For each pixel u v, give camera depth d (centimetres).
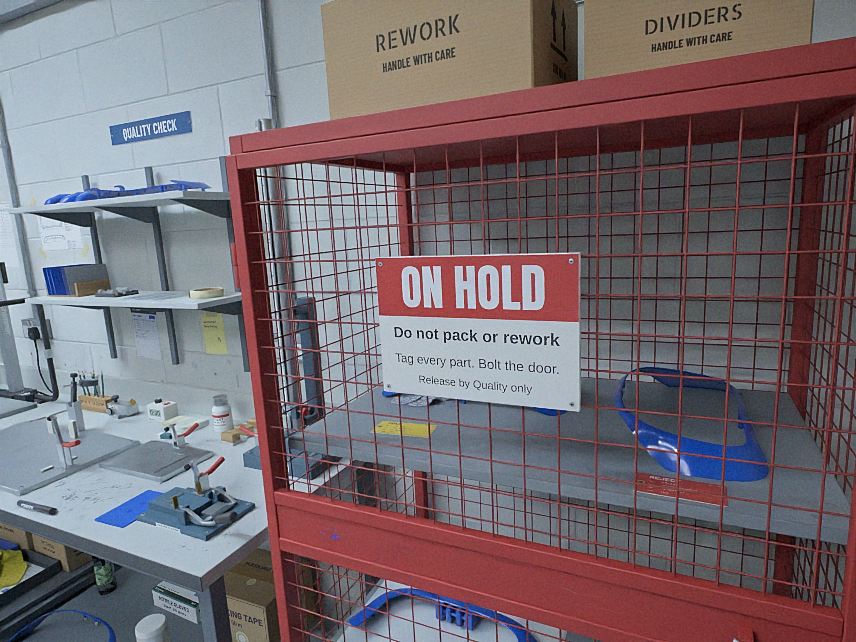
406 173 143.0
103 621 186.2
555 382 71.1
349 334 166.1
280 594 103.2
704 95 58.1
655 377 119.9
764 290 115.8
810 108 87.0
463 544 82.6
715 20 75.9
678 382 119.8
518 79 83.0
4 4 201.2
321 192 160.9
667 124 95.7
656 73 61.7
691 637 70.2
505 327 72.8
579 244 130.9
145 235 198.3
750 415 102.2
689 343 120.9
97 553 118.4
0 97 221.0
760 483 77.1
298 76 156.9
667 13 78.0
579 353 69.1
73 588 218.4
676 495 68.1
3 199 233.6
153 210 189.1
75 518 128.0
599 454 89.1
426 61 89.5
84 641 185.6
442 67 88.4
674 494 75.1
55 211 187.2
